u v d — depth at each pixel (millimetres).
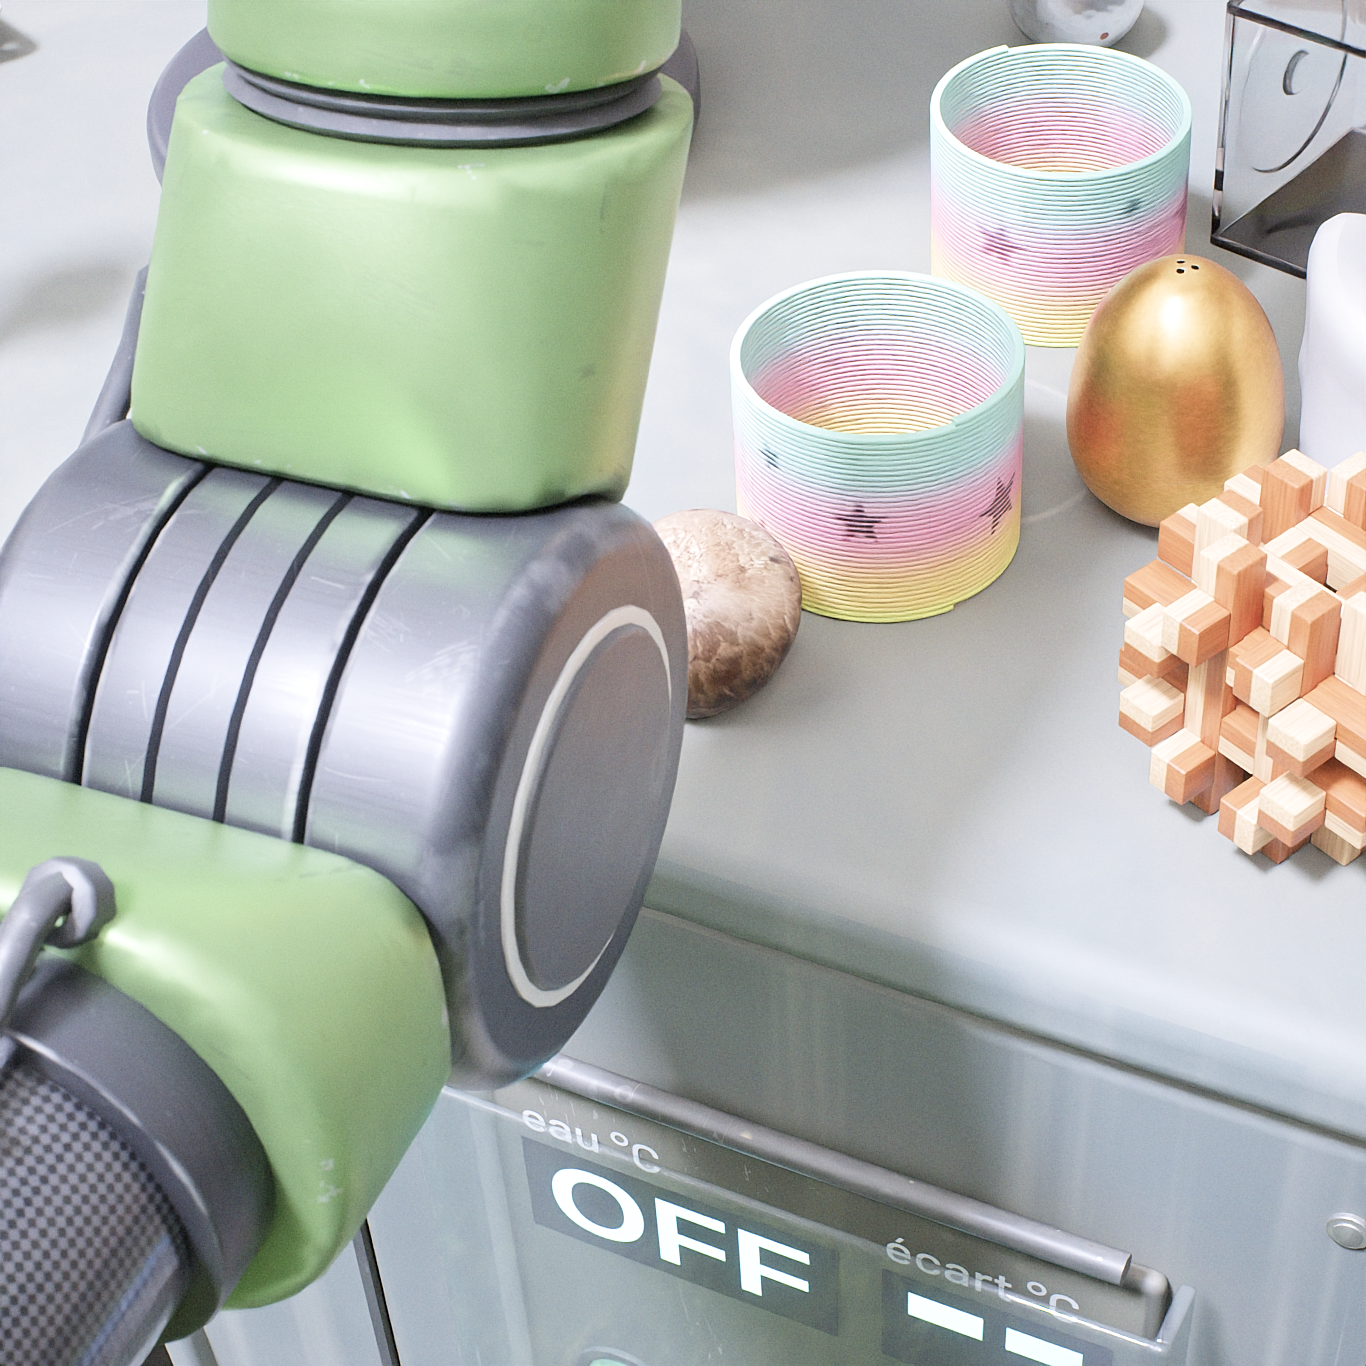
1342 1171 588
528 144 438
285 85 436
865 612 661
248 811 430
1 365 764
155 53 886
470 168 426
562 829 447
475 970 433
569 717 441
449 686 423
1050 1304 658
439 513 446
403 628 429
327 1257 416
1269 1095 574
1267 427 654
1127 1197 629
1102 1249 628
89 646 440
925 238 781
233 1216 396
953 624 662
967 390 686
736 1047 661
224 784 433
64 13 911
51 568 447
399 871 423
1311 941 582
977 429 633
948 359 684
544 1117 708
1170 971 579
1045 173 704
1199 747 598
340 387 436
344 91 432
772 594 628
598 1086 673
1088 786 620
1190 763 594
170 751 434
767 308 667
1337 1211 598
